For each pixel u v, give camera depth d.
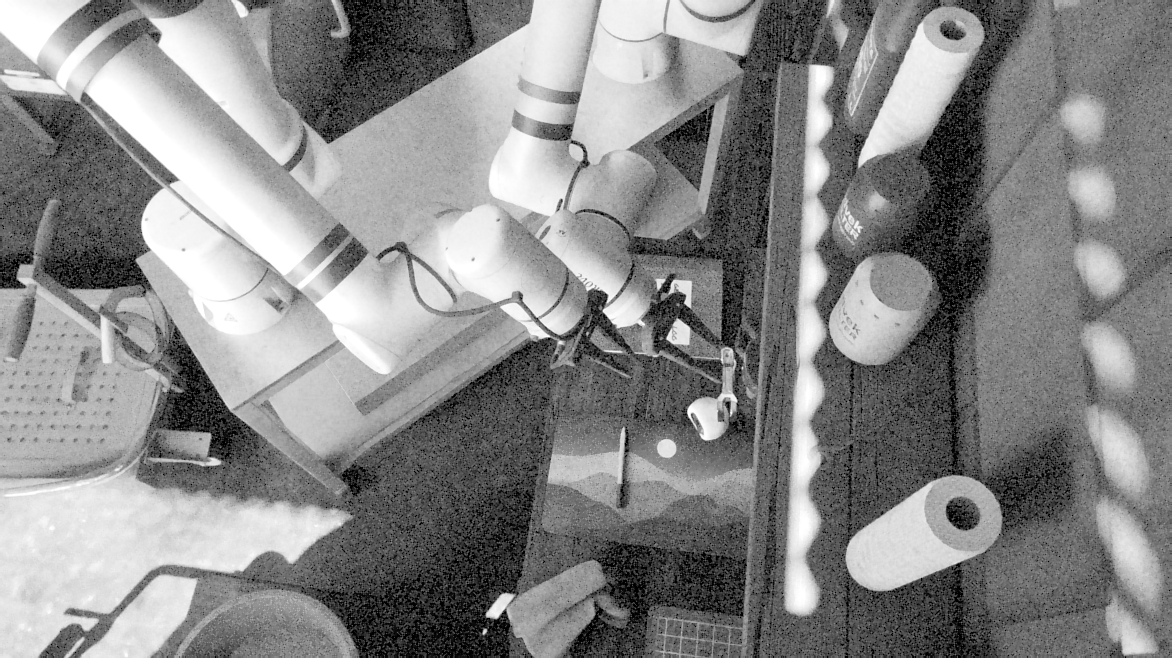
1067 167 0.799
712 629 1.399
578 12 1.263
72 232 2.693
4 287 2.622
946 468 0.972
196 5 1.136
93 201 2.735
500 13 2.999
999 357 0.896
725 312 1.621
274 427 1.791
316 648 1.609
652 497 1.484
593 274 1.313
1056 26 0.862
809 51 1.566
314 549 2.297
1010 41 0.967
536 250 1.092
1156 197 0.643
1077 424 0.722
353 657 1.502
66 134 2.838
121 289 1.986
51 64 0.978
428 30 2.863
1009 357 0.872
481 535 2.303
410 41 2.925
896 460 0.977
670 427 1.532
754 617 0.914
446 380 2.242
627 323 1.370
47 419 2.266
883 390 1.009
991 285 0.940
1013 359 0.862
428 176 1.826
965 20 0.902
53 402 2.284
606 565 1.446
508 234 1.049
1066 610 0.714
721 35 1.696
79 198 2.741
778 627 0.910
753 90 2.429
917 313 0.915
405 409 2.213
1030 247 0.854
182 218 1.467
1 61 2.340
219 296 1.581
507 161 1.388
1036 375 0.807
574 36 1.280
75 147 2.817
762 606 0.918
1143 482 0.618
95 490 2.372
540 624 1.380
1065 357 0.756
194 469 2.389
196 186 1.050
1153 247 0.641
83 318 1.895
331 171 1.592
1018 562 0.800
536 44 1.294
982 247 0.979
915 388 1.010
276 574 2.274
